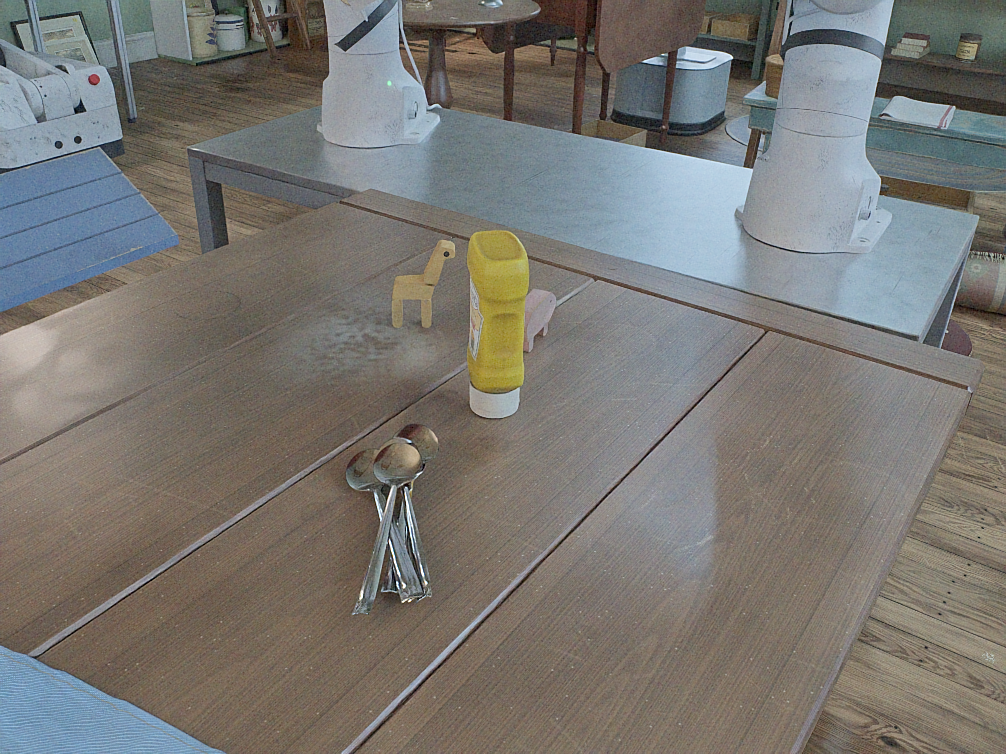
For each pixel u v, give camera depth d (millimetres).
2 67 3351
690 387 819
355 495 677
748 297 980
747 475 708
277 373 822
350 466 689
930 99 4944
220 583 595
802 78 1067
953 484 1972
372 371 829
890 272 1094
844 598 596
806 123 1083
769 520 662
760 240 1166
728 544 639
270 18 5327
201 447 723
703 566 619
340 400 787
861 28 1066
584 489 689
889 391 821
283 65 5229
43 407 766
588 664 544
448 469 707
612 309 948
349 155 1427
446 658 550
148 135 4016
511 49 3404
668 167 1414
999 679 1510
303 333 888
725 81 4268
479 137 1526
